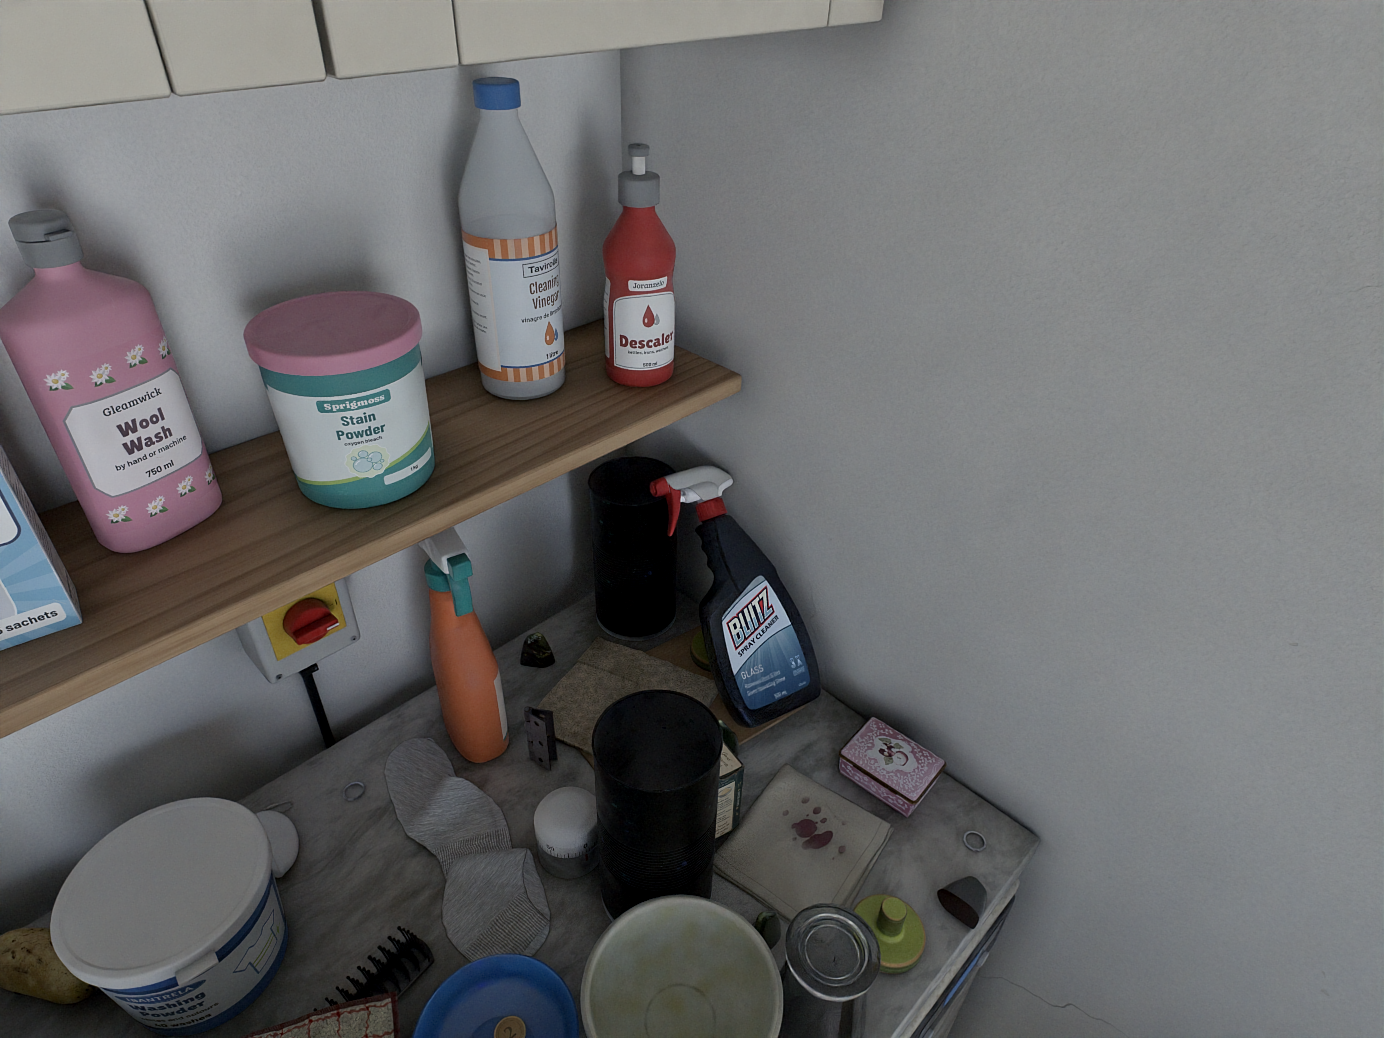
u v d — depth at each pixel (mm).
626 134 844
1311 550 550
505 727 868
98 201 568
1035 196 585
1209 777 668
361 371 572
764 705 891
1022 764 803
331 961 707
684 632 1036
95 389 522
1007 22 554
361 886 761
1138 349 577
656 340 778
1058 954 872
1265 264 506
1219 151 500
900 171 650
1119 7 507
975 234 627
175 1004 622
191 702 783
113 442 542
